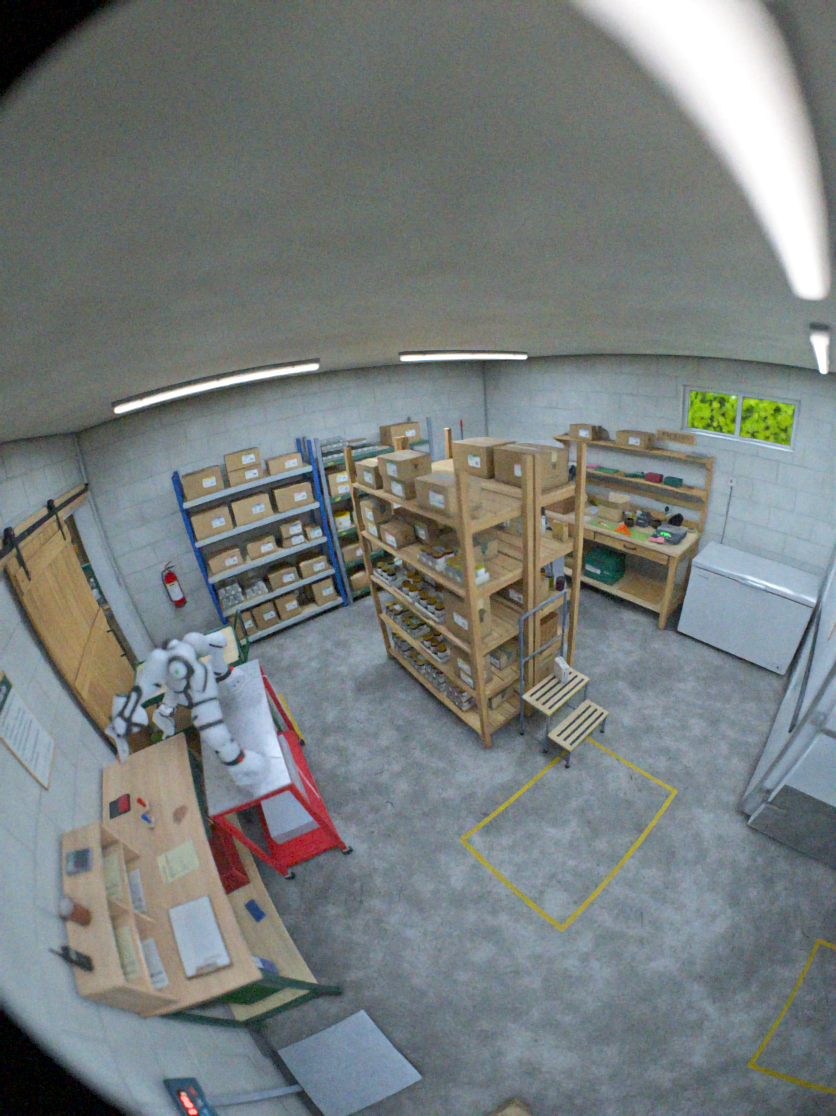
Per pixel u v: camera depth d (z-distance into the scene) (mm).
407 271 754
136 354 773
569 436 4267
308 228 420
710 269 660
